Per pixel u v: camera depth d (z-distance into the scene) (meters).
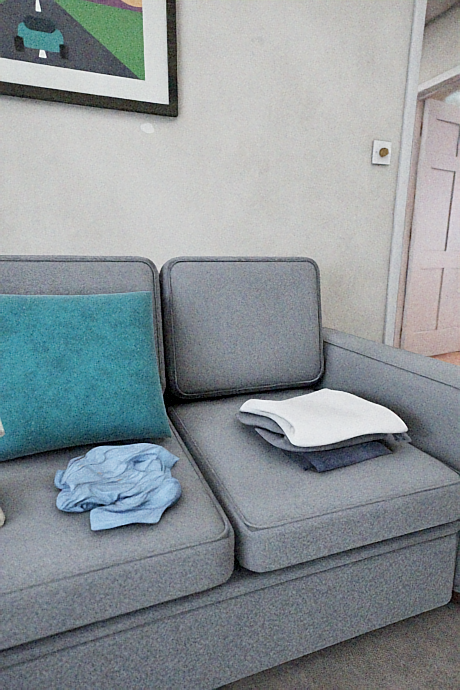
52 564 0.656
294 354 1.375
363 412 0.990
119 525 0.705
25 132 1.295
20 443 0.907
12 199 1.318
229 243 1.590
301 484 0.860
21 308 0.984
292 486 0.853
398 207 1.806
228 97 1.482
